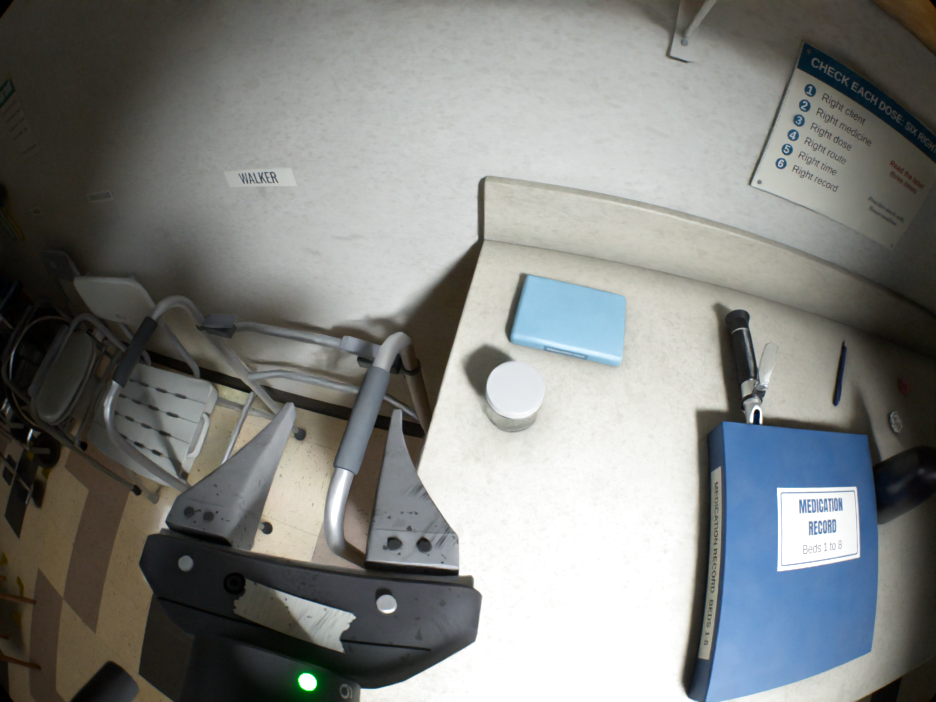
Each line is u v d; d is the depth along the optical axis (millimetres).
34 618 711
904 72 156
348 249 669
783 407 413
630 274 529
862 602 228
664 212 454
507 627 308
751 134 338
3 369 763
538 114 406
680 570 325
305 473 1281
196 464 1279
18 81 288
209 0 289
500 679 279
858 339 467
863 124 244
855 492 304
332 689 72
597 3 277
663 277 527
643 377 444
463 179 508
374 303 787
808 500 311
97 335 1066
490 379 388
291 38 352
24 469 1149
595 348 444
